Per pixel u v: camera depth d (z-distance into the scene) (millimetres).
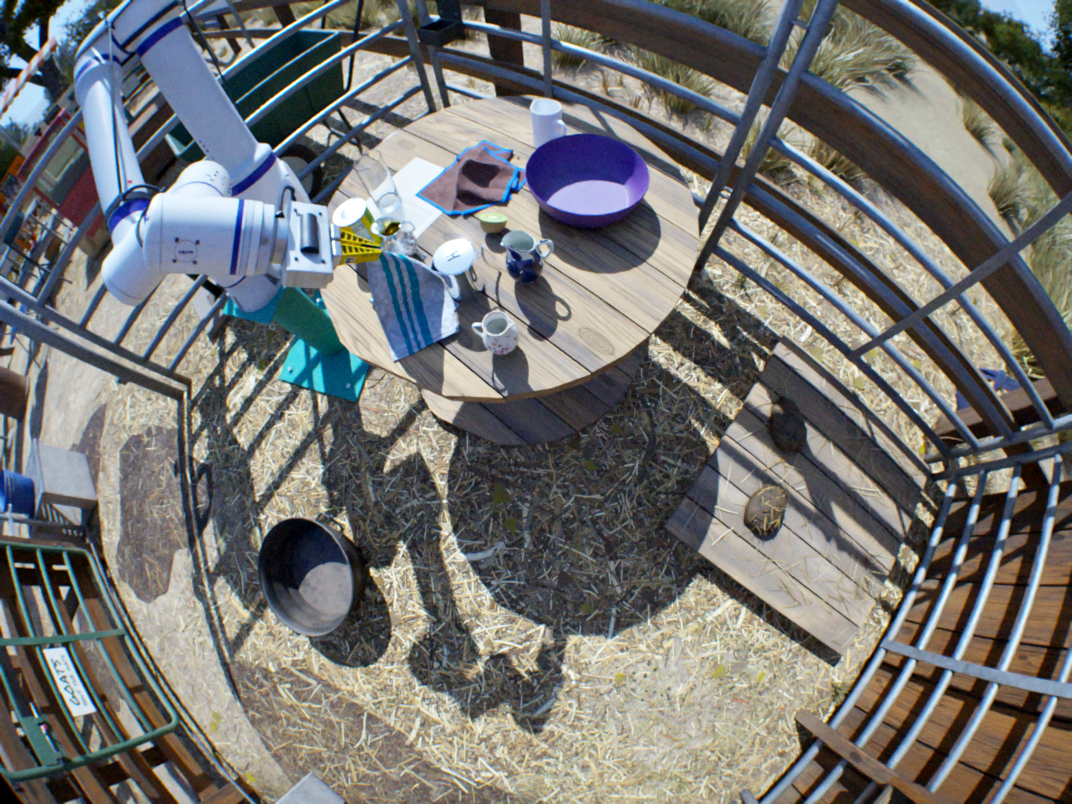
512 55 1267
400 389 1308
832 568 1001
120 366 937
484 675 1016
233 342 1389
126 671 734
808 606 969
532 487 1203
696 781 853
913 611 891
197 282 1131
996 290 613
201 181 327
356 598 1005
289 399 1298
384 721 946
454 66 1426
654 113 1759
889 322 1365
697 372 1307
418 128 882
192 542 1115
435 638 1054
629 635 1053
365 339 689
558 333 684
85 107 207
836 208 1569
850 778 568
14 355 1525
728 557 1037
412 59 1276
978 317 640
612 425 1259
